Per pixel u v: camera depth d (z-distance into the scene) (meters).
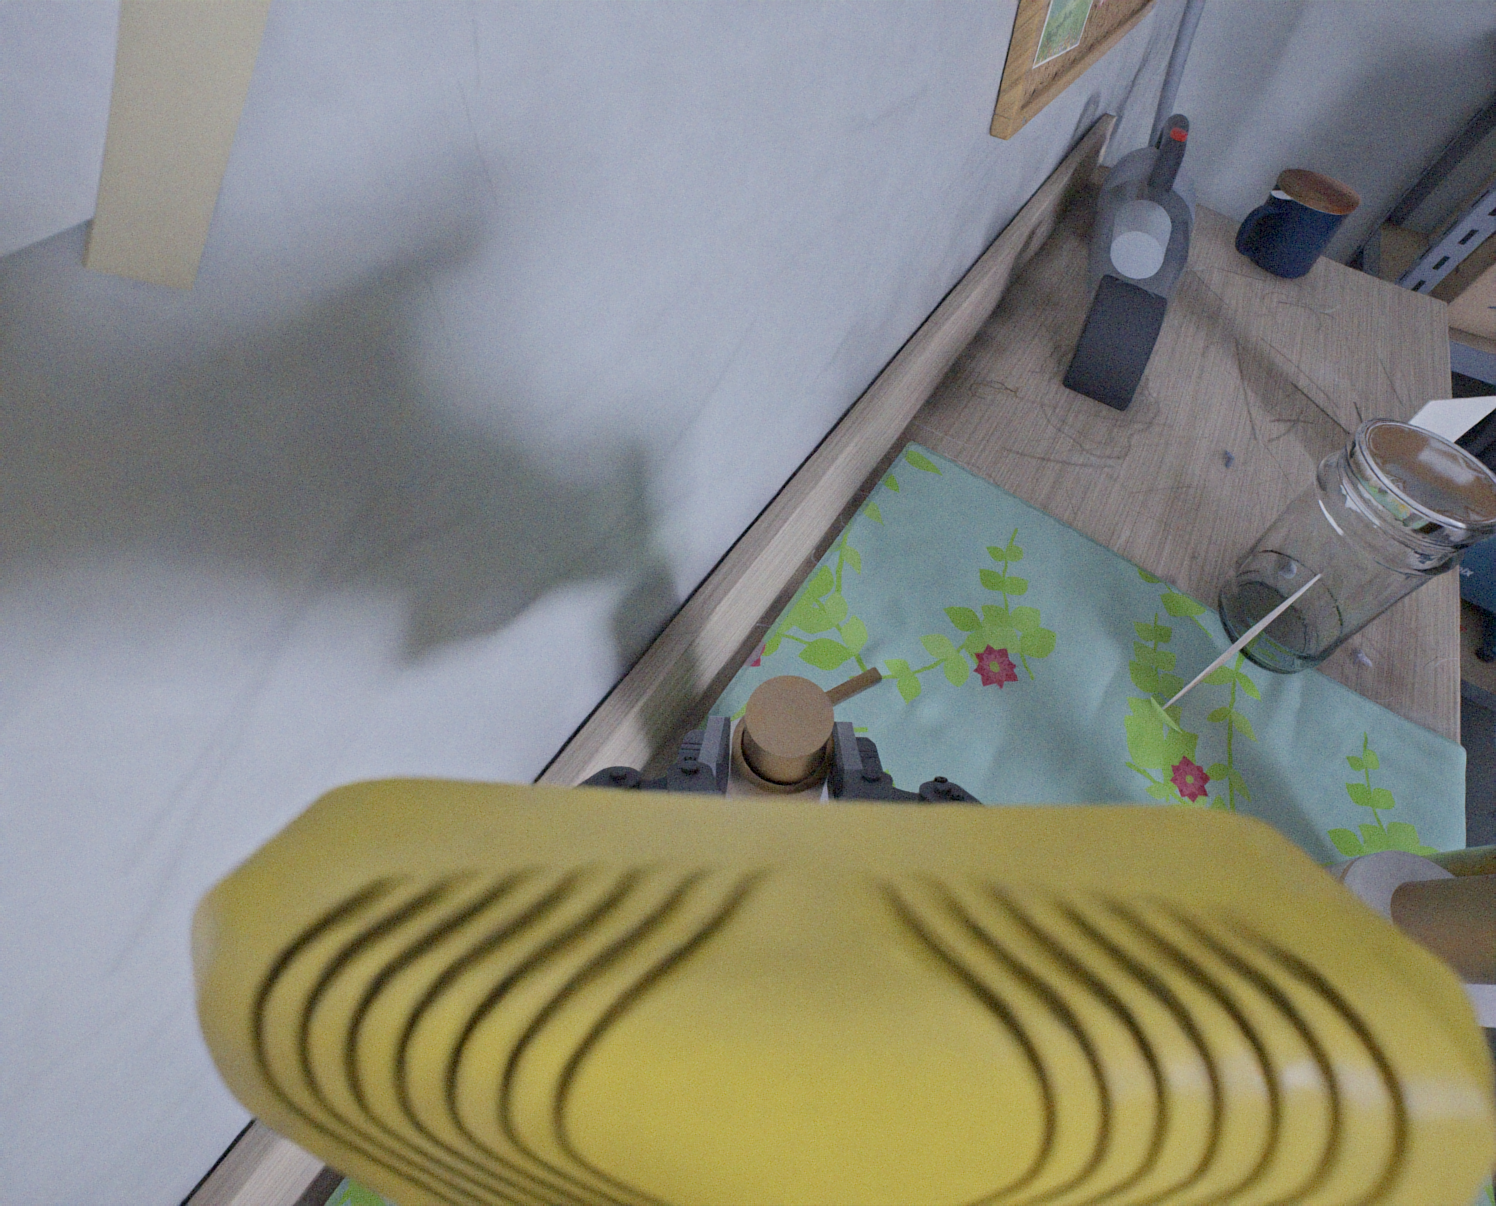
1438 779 0.377
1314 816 0.368
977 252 0.550
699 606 0.374
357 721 0.196
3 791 0.109
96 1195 0.182
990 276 0.549
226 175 0.096
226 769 0.157
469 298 0.158
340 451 0.148
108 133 0.079
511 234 0.158
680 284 0.229
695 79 0.179
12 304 0.081
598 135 0.163
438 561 0.196
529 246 0.165
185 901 0.160
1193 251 0.719
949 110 0.346
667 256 0.215
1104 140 0.773
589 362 0.211
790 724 0.192
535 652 0.270
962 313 0.524
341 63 0.101
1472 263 0.889
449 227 0.142
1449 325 0.906
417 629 0.202
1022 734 0.406
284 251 0.112
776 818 0.050
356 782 0.055
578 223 0.175
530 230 0.163
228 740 0.154
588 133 0.159
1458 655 0.430
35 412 0.089
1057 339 0.609
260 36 0.087
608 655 0.329
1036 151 0.563
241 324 0.112
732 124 0.204
